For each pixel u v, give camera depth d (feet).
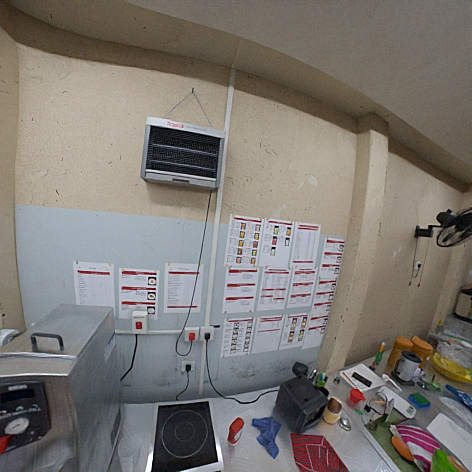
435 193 5.023
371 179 3.507
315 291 3.957
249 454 2.173
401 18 1.467
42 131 2.255
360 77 2.225
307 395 2.740
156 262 2.987
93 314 2.037
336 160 3.656
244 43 2.260
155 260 2.978
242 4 1.535
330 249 3.902
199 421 2.426
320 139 3.487
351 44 1.764
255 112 3.072
